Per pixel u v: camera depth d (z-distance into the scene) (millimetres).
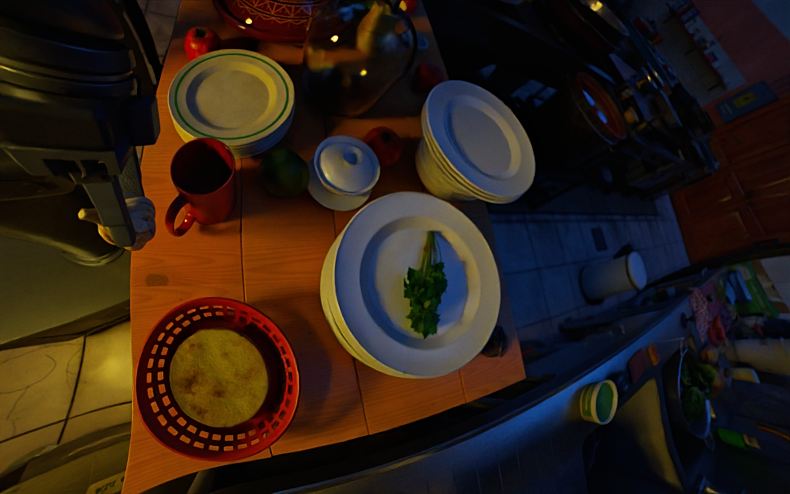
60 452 654
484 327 429
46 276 634
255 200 432
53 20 136
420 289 399
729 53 3466
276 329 339
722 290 1354
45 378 753
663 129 1840
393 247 420
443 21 1148
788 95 3095
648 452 783
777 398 1142
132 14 797
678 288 2326
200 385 289
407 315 397
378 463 391
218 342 316
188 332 331
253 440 325
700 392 883
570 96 1370
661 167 2317
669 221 3709
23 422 722
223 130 390
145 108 188
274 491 311
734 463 841
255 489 315
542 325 1848
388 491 375
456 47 1328
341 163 432
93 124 150
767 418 1035
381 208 413
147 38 874
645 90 1993
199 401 282
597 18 1263
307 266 440
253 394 316
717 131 3301
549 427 543
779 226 2839
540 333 1820
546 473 504
